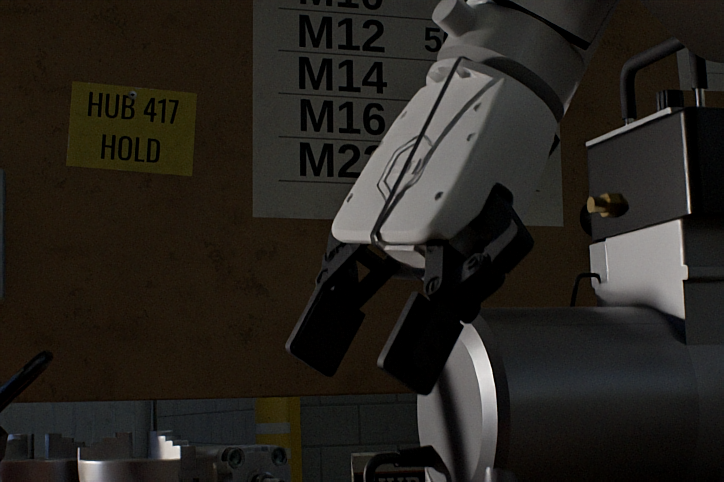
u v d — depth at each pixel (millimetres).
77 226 1119
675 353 742
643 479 734
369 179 697
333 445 6574
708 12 661
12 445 965
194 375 1129
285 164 1178
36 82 1126
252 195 1167
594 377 716
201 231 1149
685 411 731
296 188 1178
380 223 659
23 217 1107
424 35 1235
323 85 1199
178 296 1135
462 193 631
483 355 709
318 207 1182
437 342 619
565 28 682
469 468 716
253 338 1149
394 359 614
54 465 953
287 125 1184
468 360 720
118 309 1119
